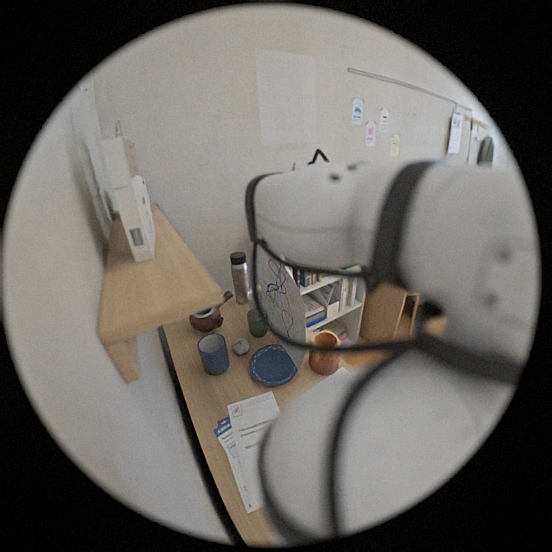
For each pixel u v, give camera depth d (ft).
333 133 4.398
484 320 0.282
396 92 4.773
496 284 0.253
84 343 0.497
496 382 0.263
